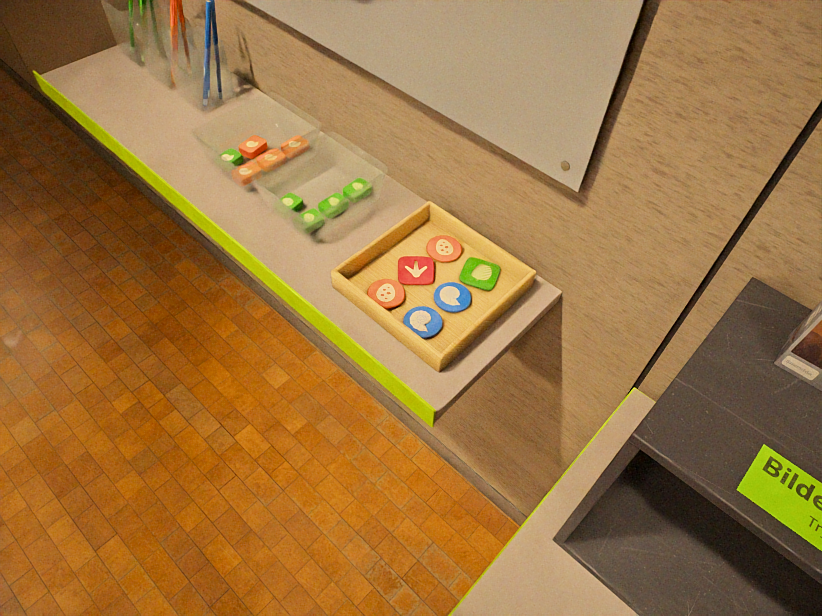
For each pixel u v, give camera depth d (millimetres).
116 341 1696
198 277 1853
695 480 443
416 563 1362
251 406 1588
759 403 485
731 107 535
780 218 562
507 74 668
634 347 801
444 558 1371
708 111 552
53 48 1849
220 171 962
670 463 451
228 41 1085
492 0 627
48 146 2208
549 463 1151
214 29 989
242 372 1651
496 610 637
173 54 1067
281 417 1572
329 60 908
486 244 845
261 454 1507
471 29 667
